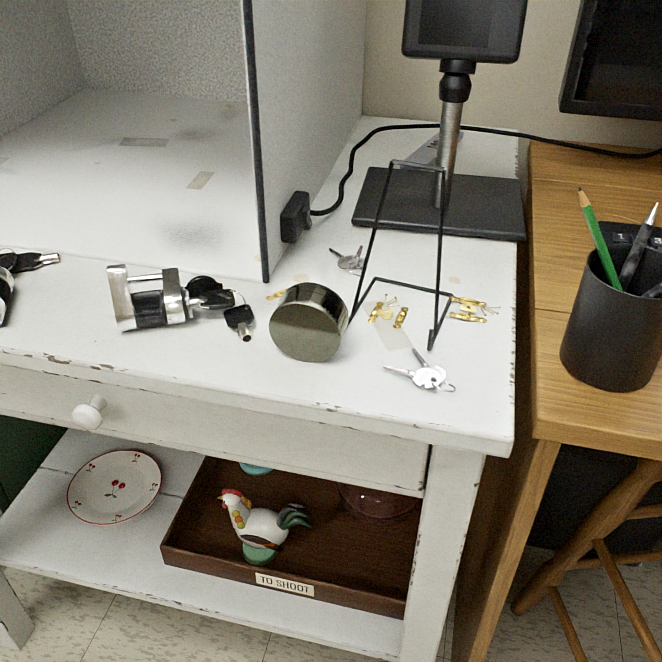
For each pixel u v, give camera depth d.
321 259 0.679
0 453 1.081
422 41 0.635
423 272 0.661
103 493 1.080
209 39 0.996
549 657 1.092
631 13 0.724
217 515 1.052
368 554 0.997
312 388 0.522
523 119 0.989
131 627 1.126
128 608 1.153
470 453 0.527
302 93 0.663
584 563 1.018
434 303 0.618
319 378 0.532
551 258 0.705
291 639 1.112
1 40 0.893
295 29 0.605
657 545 1.267
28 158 0.865
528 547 1.260
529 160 0.942
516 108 0.981
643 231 0.516
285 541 1.014
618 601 1.173
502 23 0.618
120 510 1.054
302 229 0.679
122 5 0.996
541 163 0.908
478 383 0.529
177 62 1.032
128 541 1.017
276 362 0.547
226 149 0.896
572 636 0.971
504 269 0.667
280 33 0.564
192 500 1.050
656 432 0.501
